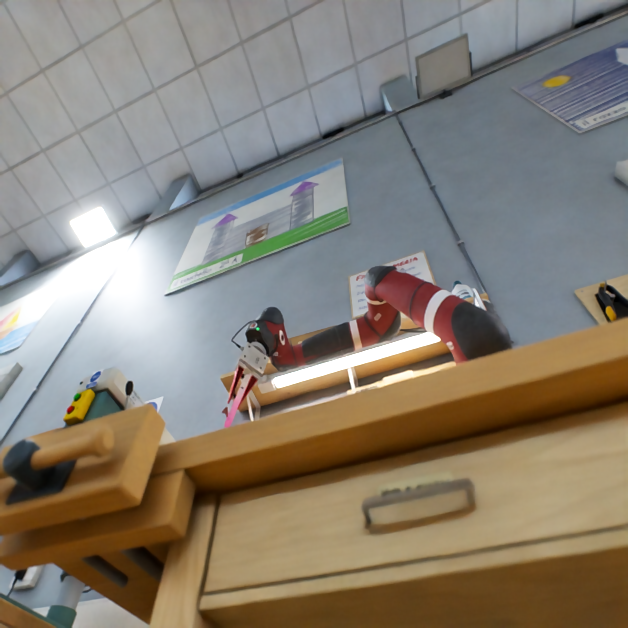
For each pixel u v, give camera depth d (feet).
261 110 14.705
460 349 2.928
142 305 9.268
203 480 1.835
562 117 7.700
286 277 7.613
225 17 13.057
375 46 13.482
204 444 1.830
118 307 9.731
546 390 1.453
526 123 8.153
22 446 1.560
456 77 10.753
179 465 1.800
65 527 1.804
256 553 1.605
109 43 13.516
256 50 13.593
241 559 1.611
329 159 11.102
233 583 1.556
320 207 9.106
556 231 5.627
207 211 12.085
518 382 1.438
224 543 1.689
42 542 1.795
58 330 10.217
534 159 7.116
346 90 14.280
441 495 1.484
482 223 6.416
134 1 12.831
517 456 1.474
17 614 2.371
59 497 1.541
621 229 5.180
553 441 1.461
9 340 11.028
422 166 8.502
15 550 1.825
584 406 1.502
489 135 8.416
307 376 4.964
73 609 3.296
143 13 13.016
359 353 4.770
